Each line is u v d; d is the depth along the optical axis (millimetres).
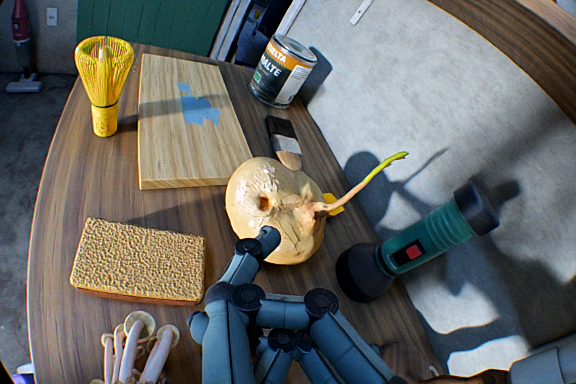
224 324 79
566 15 81
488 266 250
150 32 1008
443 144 305
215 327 78
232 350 70
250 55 2720
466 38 260
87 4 697
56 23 787
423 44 316
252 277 113
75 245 148
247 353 74
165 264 165
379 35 380
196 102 319
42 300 107
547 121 190
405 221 356
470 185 183
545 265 189
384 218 388
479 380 139
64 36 883
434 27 296
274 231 143
